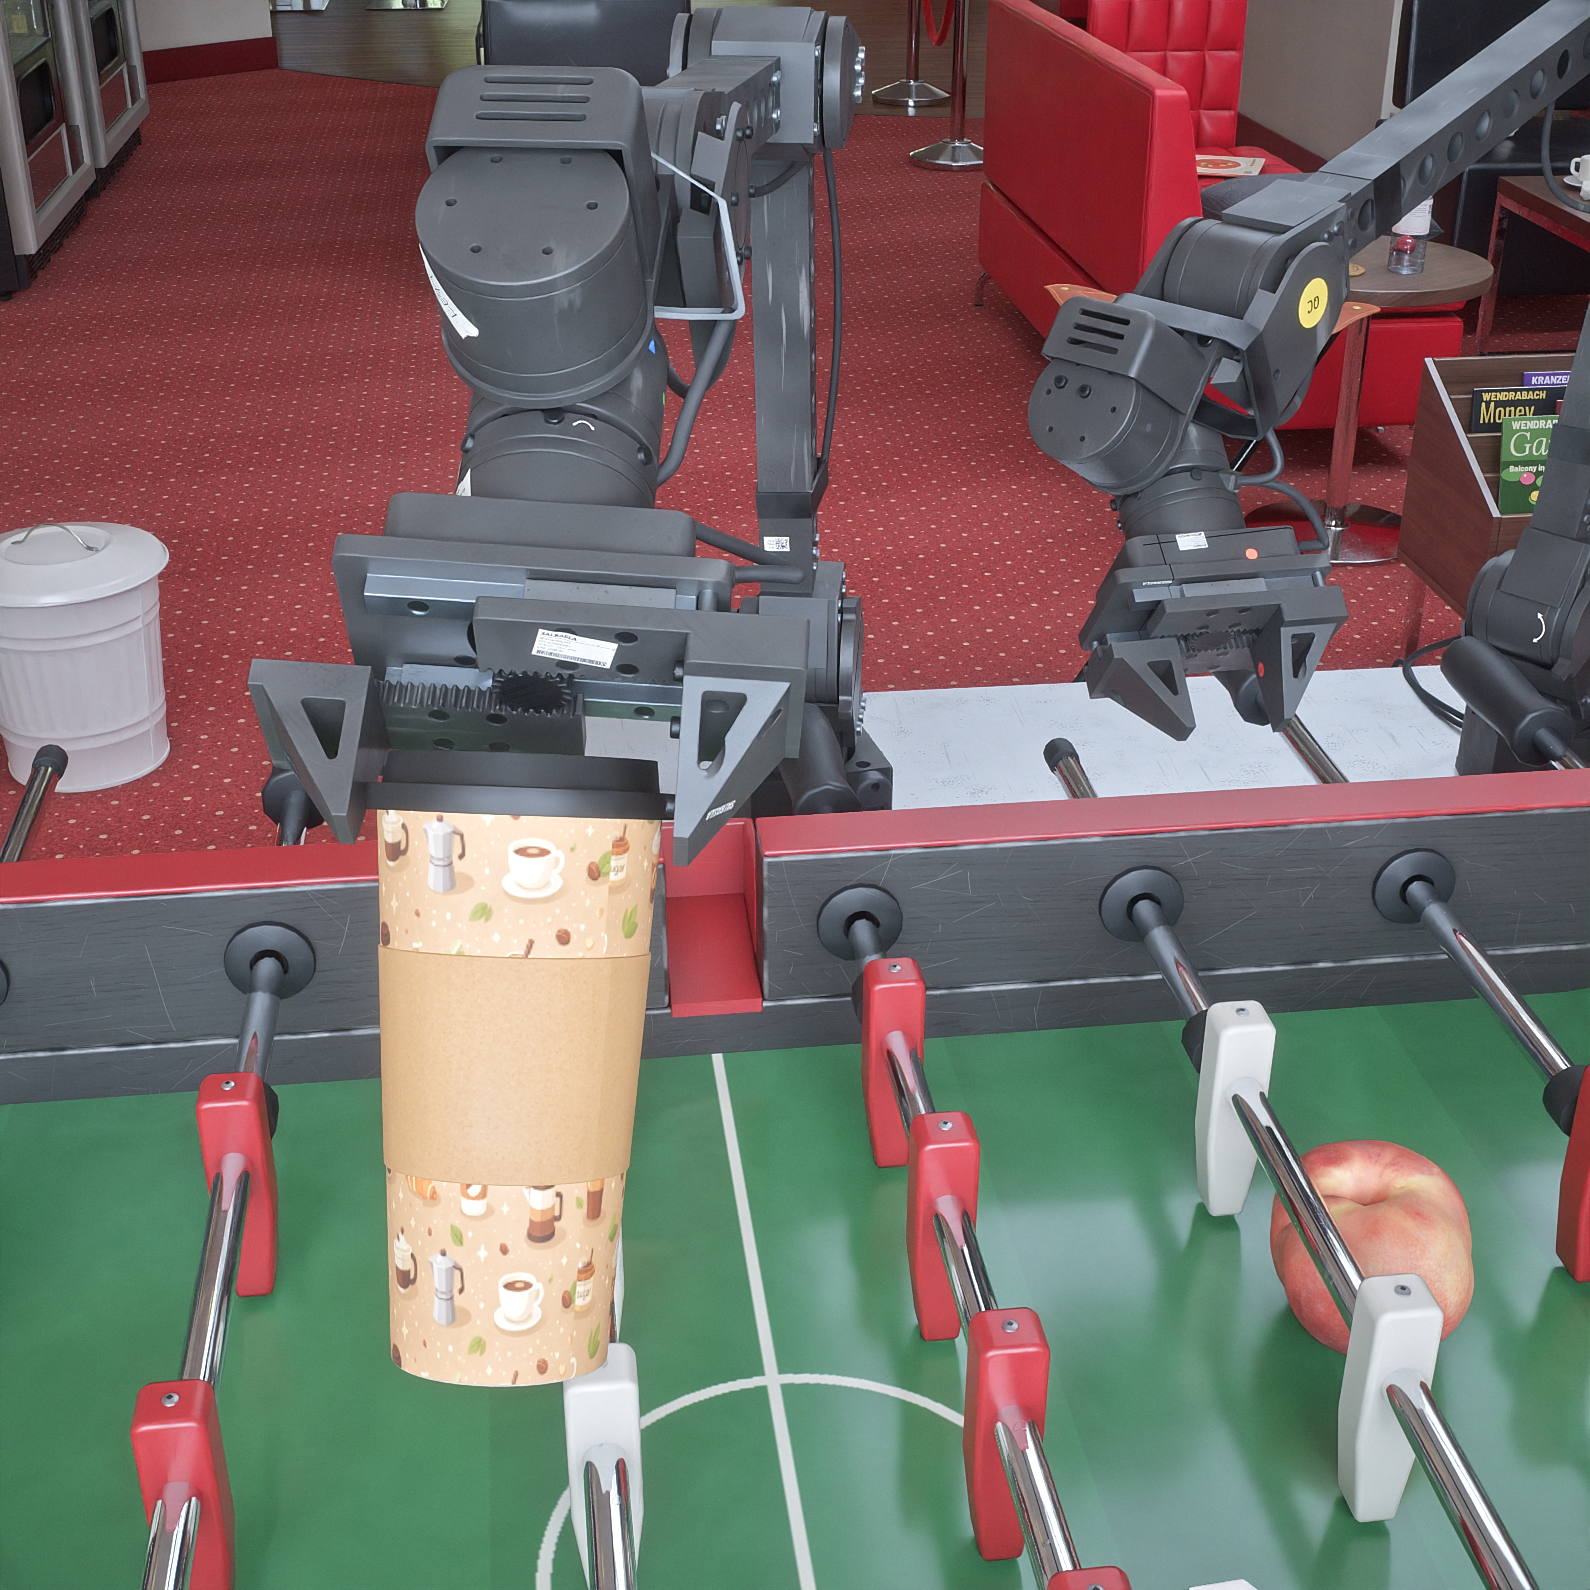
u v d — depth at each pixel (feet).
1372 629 11.821
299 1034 3.459
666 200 2.011
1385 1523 2.656
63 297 18.349
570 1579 2.576
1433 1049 3.590
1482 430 10.206
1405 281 11.932
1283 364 3.275
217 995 3.401
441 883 1.743
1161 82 12.947
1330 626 3.196
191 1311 2.619
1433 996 3.717
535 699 1.901
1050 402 3.210
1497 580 4.518
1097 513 13.496
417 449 14.631
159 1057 3.441
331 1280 3.063
